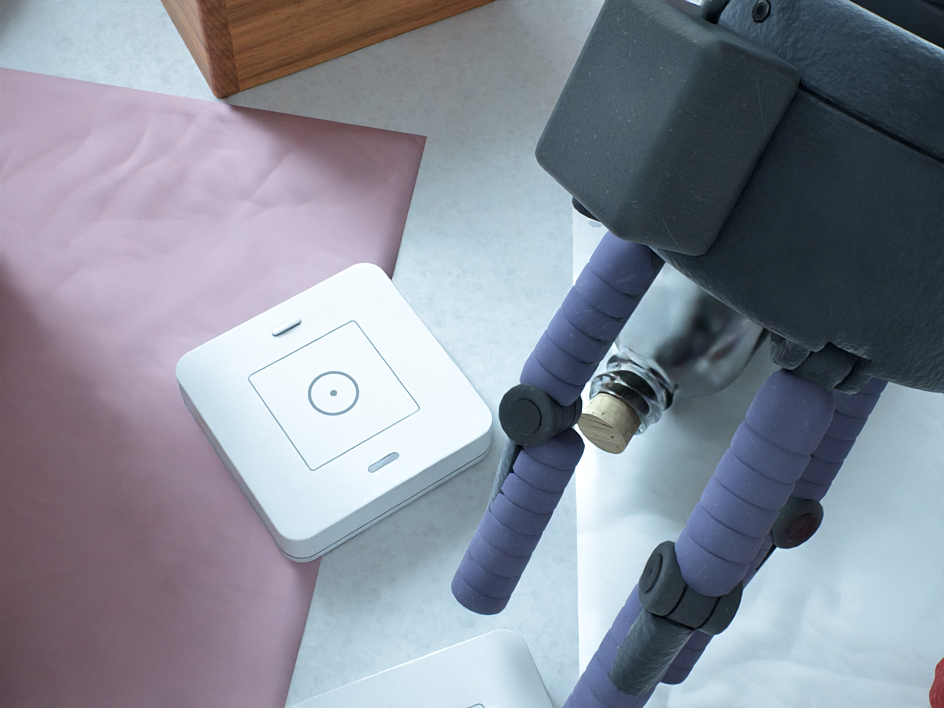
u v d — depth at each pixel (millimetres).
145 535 357
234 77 428
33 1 451
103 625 344
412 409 362
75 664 339
